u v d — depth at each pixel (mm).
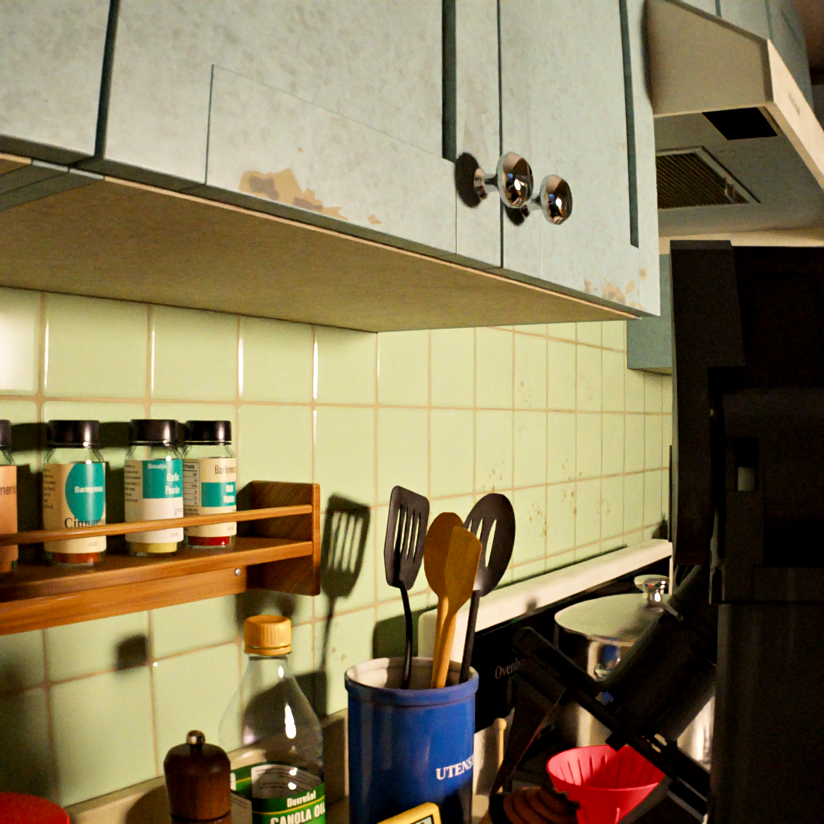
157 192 383
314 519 825
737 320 299
